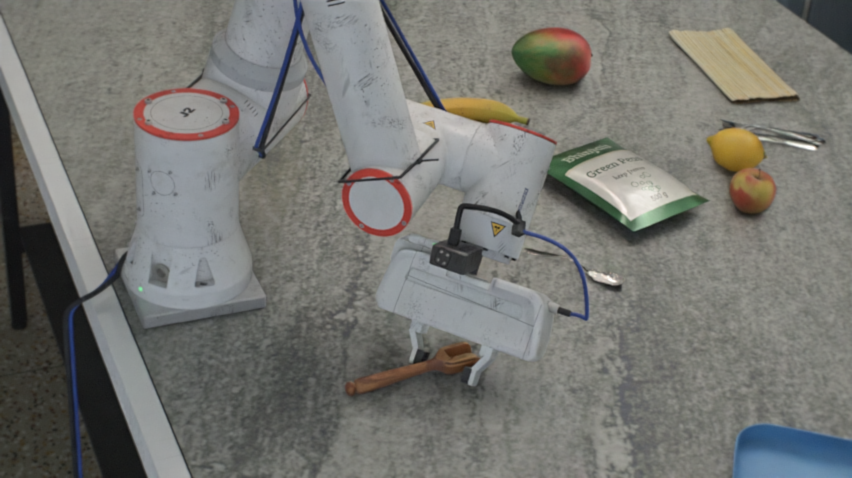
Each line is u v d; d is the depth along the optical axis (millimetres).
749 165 2068
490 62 2331
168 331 1682
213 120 1630
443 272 1641
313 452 1530
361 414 1587
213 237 1673
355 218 1571
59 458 2733
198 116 1635
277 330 1700
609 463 1552
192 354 1651
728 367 1709
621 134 2164
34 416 2826
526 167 1611
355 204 1562
